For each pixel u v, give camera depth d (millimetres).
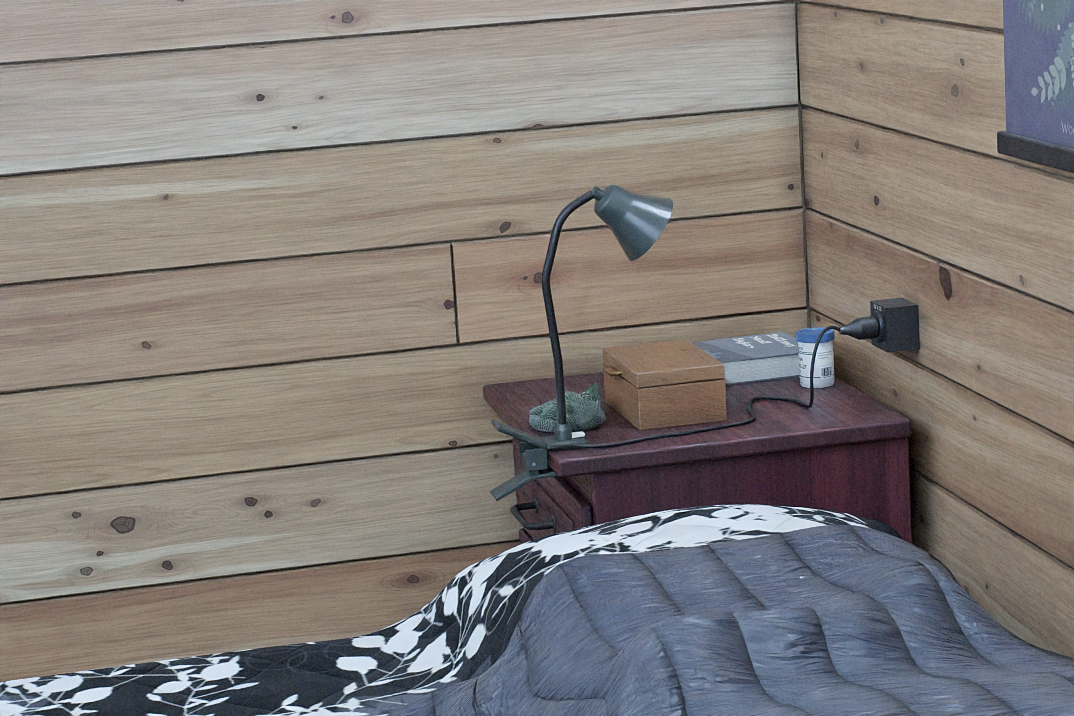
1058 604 2641
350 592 3304
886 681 2041
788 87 3307
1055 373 2582
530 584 2520
